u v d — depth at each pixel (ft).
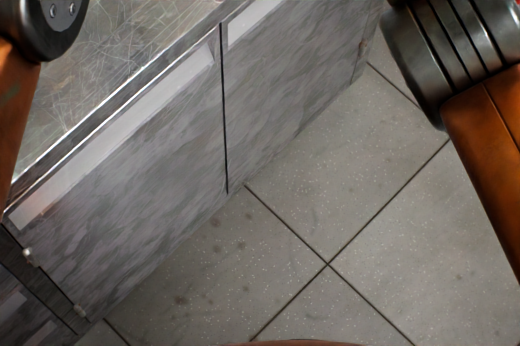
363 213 5.775
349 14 4.445
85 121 2.963
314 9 3.972
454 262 5.661
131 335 5.431
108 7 3.116
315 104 5.222
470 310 5.540
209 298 5.536
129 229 4.187
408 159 5.928
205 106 3.787
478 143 1.788
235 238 5.690
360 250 5.679
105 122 3.105
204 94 3.673
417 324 5.500
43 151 2.899
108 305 4.865
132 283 4.925
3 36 1.503
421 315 5.523
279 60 4.113
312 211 5.772
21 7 1.469
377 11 4.809
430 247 5.696
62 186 3.245
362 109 6.062
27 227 3.221
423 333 5.479
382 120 6.034
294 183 5.844
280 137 5.143
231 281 5.581
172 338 5.432
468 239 5.722
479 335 5.478
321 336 5.460
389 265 5.645
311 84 4.839
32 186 3.006
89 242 3.875
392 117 6.044
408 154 5.942
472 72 1.906
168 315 5.487
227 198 5.215
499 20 1.867
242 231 5.709
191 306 5.513
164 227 4.622
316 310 5.523
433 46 1.912
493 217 1.749
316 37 4.297
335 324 5.491
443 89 1.928
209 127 4.028
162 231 4.646
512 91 1.818
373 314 5.520
